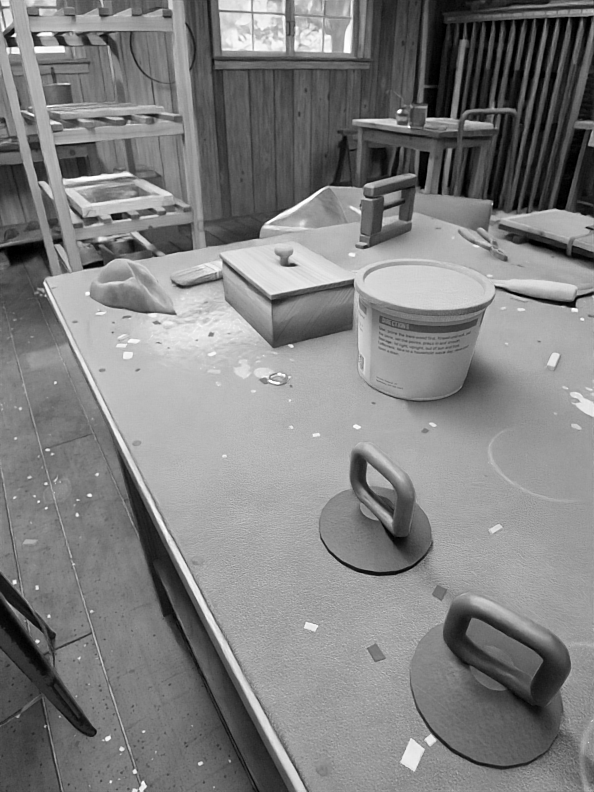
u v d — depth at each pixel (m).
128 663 1.131
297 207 1.752
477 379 0.522
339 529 0.342
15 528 1.465
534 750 0.230
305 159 4.574
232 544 0.343
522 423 0.458
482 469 0.406
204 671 0.905
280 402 0.487
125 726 1.016
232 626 0.292
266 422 0.460
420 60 4.607
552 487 0.388
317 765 0.230
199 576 0.322
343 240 0.932
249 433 0.446
